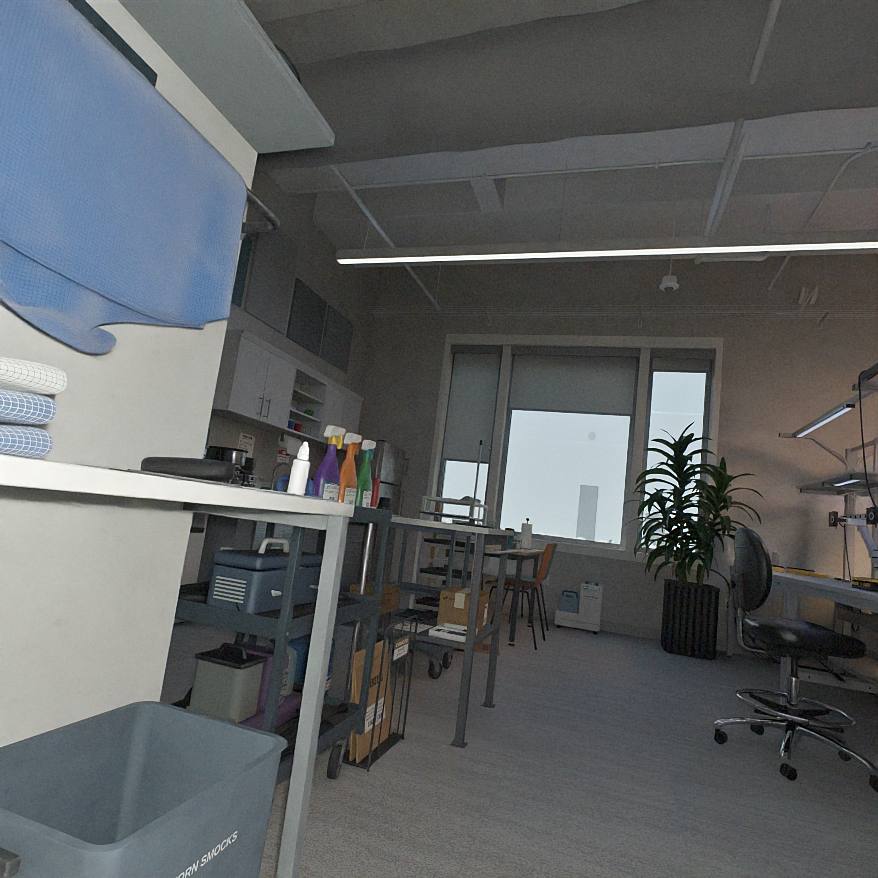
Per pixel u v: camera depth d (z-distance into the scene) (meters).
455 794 1.907
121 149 0.800
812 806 2.163
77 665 0.963
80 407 0.932
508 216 5.105
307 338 5.673
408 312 6.803
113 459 1.000
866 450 5.322
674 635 4.950
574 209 4.867
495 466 6.427
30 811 0.867
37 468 0.489
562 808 1.902
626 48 2.852
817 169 4.281
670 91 2.889
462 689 2.355
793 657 2.707
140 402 1.047
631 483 5.952
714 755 2.580
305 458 0.986
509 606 6.075
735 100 2.877
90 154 0.755
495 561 6.088
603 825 1.822
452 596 2.745
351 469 1.912
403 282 7.136
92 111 0.753
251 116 1.185
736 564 2.922
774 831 1.925
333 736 1.774
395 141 3.471
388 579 6.485
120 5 0.947
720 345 5.854
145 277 0.856
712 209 3.848
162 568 1.129
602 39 2.893
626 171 4.735
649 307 6.154
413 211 5.301
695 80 2.825
